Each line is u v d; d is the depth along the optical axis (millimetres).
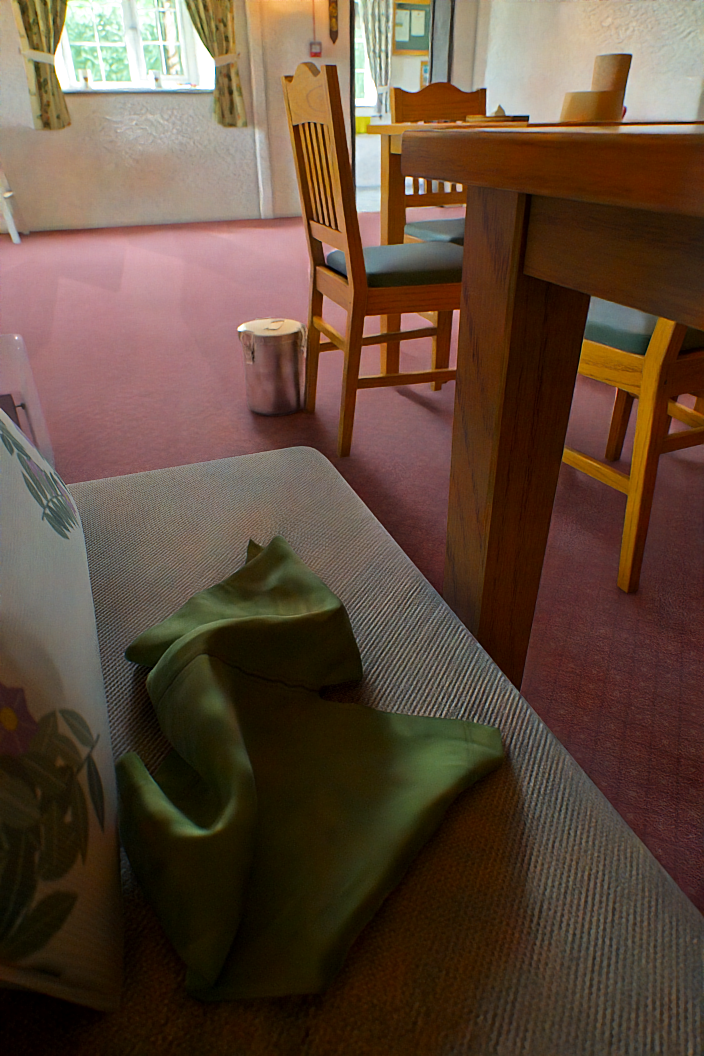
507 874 307
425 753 360
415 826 311
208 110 5572
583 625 1141
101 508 614
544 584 1243
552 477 457
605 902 301
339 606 431
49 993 241
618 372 1116
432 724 382
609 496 1529
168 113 5481
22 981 234
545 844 324
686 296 272
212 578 506
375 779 344
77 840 261
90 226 5665
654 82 4366
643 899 305
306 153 1590
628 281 299
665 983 273
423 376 1673
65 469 1683
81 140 5356
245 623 385
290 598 462
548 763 371
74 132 5315
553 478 458
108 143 5433
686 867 770
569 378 420
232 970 267
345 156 1375
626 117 4635
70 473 1664
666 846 793
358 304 1536
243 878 272
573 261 331
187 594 488
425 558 1322
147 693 402
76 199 5536
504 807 340
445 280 1564
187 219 5909
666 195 229
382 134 1813
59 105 5150
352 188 1410
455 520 499
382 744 367
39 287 3592
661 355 1028
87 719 303
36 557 341
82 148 5384
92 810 277
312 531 570
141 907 291
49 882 244
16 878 233
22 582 308
